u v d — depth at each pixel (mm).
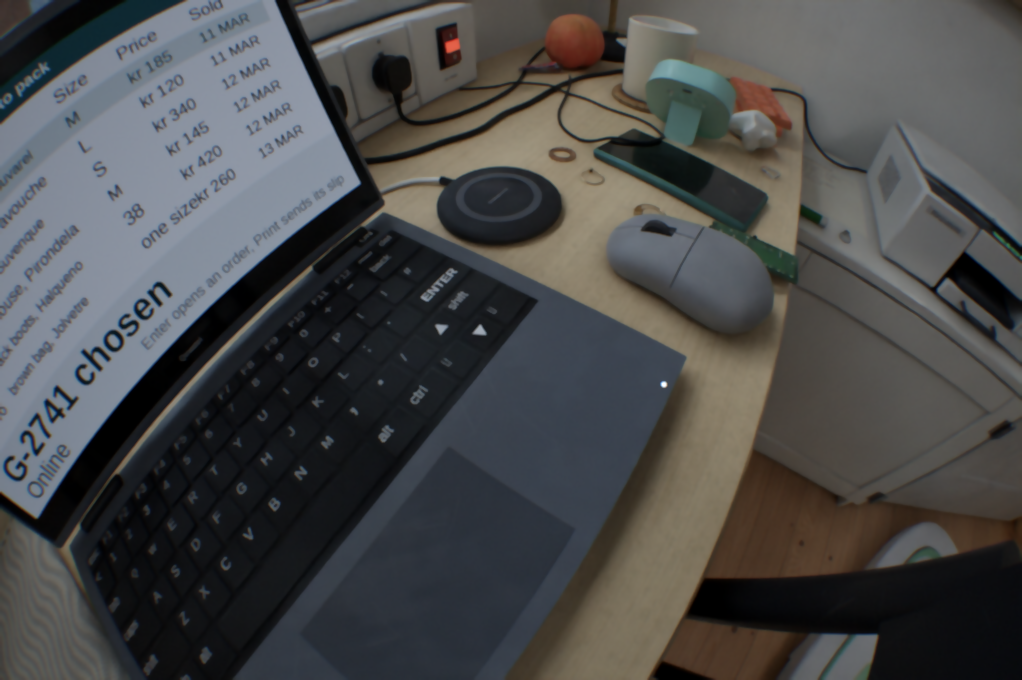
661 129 372
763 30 532
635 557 152
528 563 138
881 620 78
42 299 100
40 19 53
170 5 106
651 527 159
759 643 631
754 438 182
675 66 294
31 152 78
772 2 480
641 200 294
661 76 301
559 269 249
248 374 186
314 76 185
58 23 62
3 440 84
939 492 642
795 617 119
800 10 458
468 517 149
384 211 289
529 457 164
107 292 129
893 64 406
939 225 326
